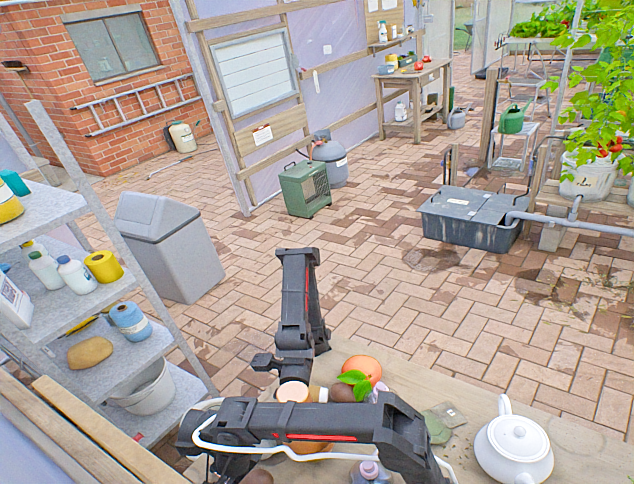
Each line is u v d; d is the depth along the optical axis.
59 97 4.238
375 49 4.267
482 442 0.852
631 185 2.312
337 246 3.078
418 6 4.469
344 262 2.900
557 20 5.620
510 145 4.273
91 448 0.745
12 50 4.137
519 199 2.835
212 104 2.969
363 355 1.097
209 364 2.264
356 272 2.789
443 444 0.946
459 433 0.963
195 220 2.543
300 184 3.215
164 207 2.323
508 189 3.494
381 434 0.558
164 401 1.821
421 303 2.463
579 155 2.152
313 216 3.462
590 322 2.184
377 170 4.127
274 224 3.468
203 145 5.444
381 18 4.185
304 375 0.894
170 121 5.157
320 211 3.558
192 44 2.712
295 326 0.949
